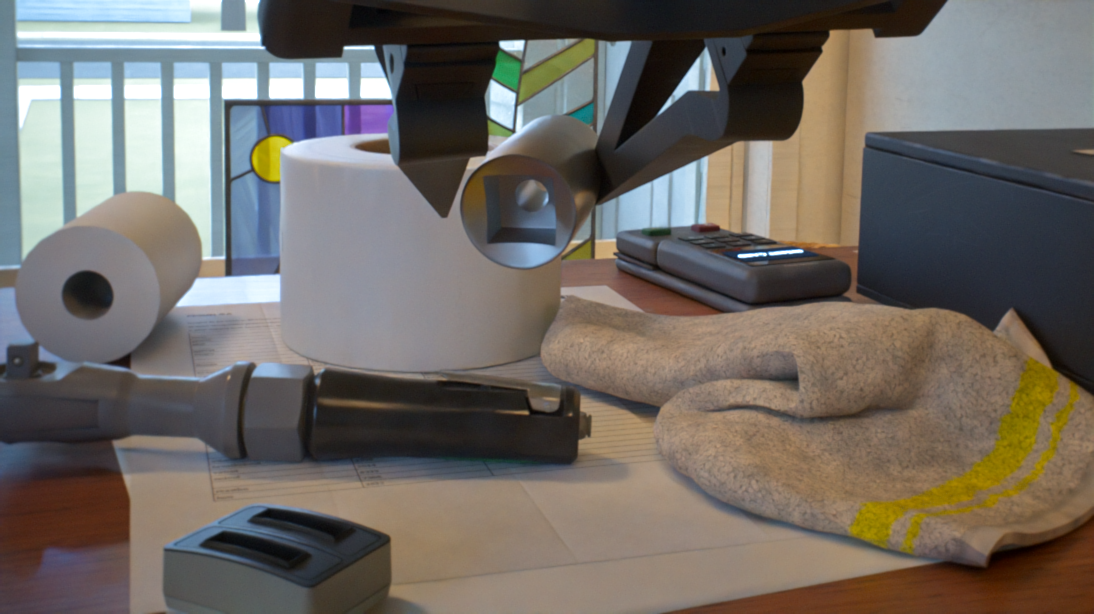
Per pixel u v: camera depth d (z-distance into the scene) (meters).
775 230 2.632
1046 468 0.572
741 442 0.559
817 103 2.645
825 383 0.571
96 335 0.723
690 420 0.586
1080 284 0.703
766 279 0.847
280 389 0.577
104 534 0.511
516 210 0.366
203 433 0.578
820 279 0.866
